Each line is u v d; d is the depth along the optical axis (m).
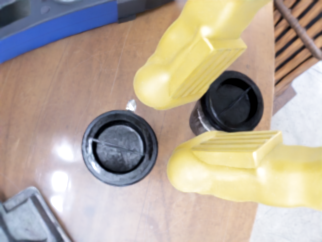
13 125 0.178
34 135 0.180
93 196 0.175
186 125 0.201
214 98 0.140
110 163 0.130
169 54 0.086
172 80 0.086
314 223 1.098
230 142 0.081
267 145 0.071
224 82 0.149
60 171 0.176
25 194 0.159
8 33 0.161
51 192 0.170
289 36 0.631
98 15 0.194
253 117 0.141
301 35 0.581
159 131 0.197
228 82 0.151
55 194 0.170
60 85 0.194
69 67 0.199
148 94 0.088
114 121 0.130
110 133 0.134
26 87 0.189
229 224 0.184
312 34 0.548
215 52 0.071
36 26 0.169
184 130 0.200
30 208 0.153
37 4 0.171
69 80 0.196
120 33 0.215
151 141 0.128
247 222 0.186
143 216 0.177
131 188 0.181
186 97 0.097
